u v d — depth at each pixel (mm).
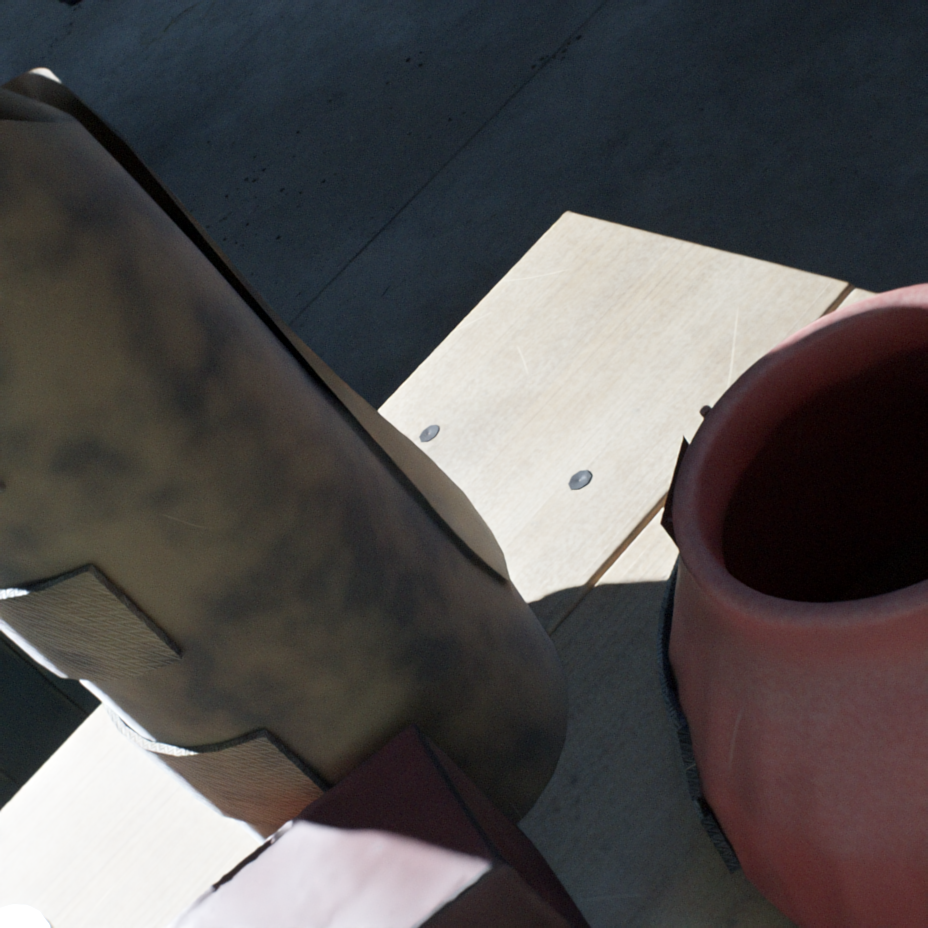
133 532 321
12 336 295
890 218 1796
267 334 349
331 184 2640
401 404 544
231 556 332
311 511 342
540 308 537
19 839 498
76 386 304
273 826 387
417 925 316
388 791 346
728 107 2135
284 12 3313
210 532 327
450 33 2785
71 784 503
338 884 334
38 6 4446
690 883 353
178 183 3005
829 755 277
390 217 2449
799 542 368
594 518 452
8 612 340
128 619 331
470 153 2446
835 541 375
